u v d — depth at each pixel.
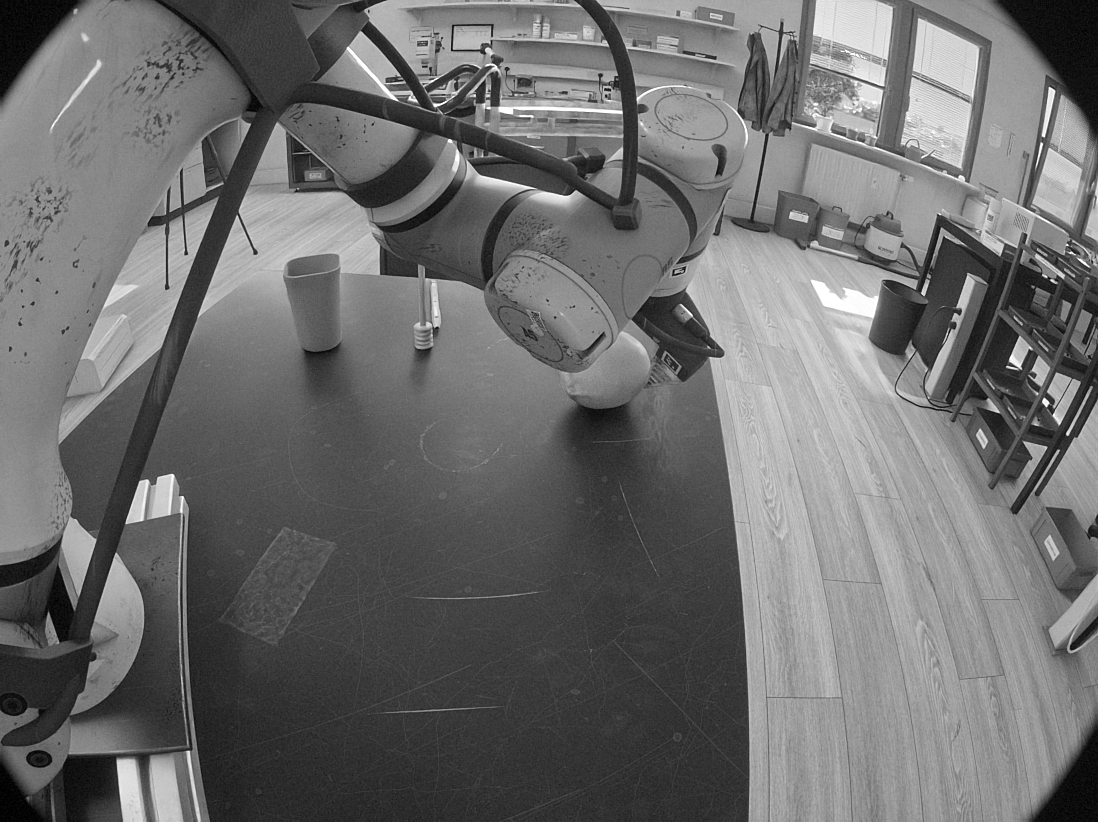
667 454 0.498
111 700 0.217
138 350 2.004
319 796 0.242
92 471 0.419
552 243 0.239
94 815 0.187
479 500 0.439
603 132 1.458
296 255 2.859
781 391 2.008
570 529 0.421
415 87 0.231
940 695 0.986
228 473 0.439
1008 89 2.709
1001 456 1.629
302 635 0.327
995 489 1.609
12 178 0.064
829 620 1.194
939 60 2.814
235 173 0.110
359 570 0.375
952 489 1.601
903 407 2.003
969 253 1.966
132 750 0.198
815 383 2.081
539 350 0.269
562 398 0.557
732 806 0.250
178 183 3.528
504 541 0.408
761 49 3.028
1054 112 2.540
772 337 2.371
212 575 0.353
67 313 0.092
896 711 0.971
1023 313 1.568
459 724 0.291
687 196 0.253
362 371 0.576
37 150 0.066
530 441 0.501
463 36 3.527
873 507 1.520
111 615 0.231
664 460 0.491
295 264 0.577
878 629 1.163
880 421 1.903
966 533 1.428
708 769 0.271
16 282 0.075
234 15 0.073
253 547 0.379
